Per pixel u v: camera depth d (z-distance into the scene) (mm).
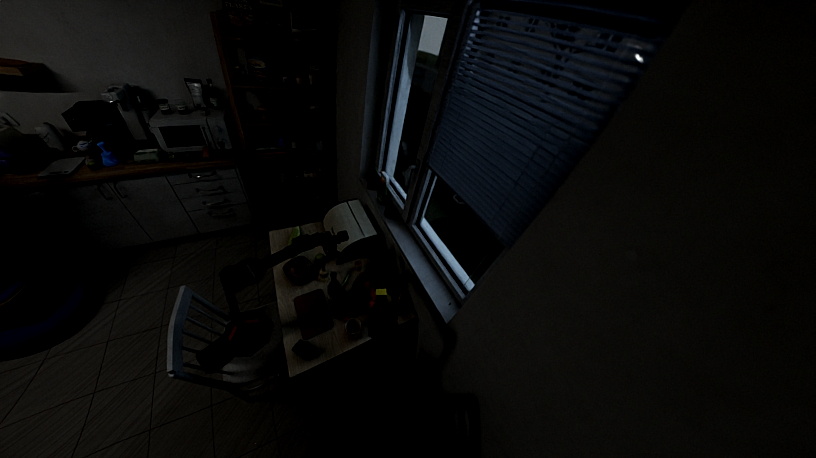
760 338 223
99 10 978
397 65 1124
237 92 1643
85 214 1208
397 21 992
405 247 1226
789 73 177
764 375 220
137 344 1200
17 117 1028
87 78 1116
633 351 367
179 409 1054
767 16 180
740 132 221
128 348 1166
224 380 942
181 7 1183
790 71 176
